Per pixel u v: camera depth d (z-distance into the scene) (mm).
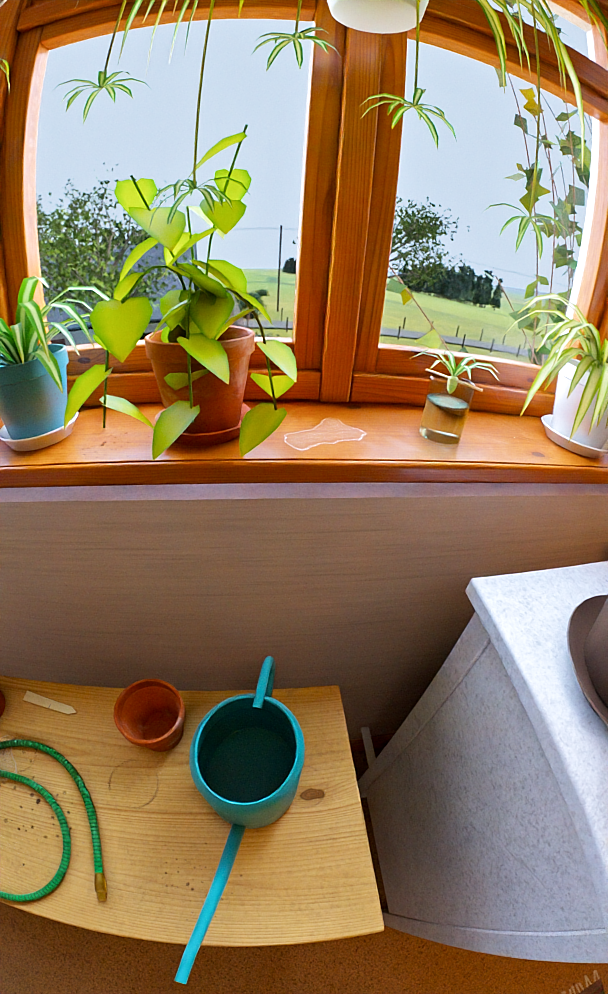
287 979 438
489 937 229
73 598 519
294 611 579
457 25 227
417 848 492
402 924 463
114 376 513
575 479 468
